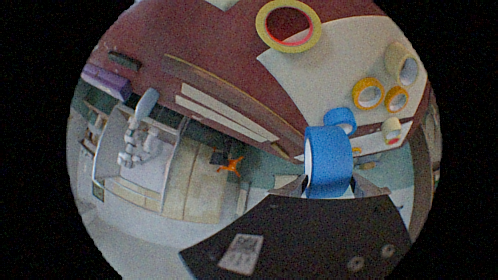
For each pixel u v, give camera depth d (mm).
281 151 628
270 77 222
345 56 108
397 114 125
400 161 343
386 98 117
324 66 154
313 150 108
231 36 131
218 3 56
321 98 240
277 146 570
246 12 80
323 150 103
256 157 2274
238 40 140
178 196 1534
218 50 163
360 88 142
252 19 95
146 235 820
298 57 156
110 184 603
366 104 176
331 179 96
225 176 2249
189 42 132
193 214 1615
